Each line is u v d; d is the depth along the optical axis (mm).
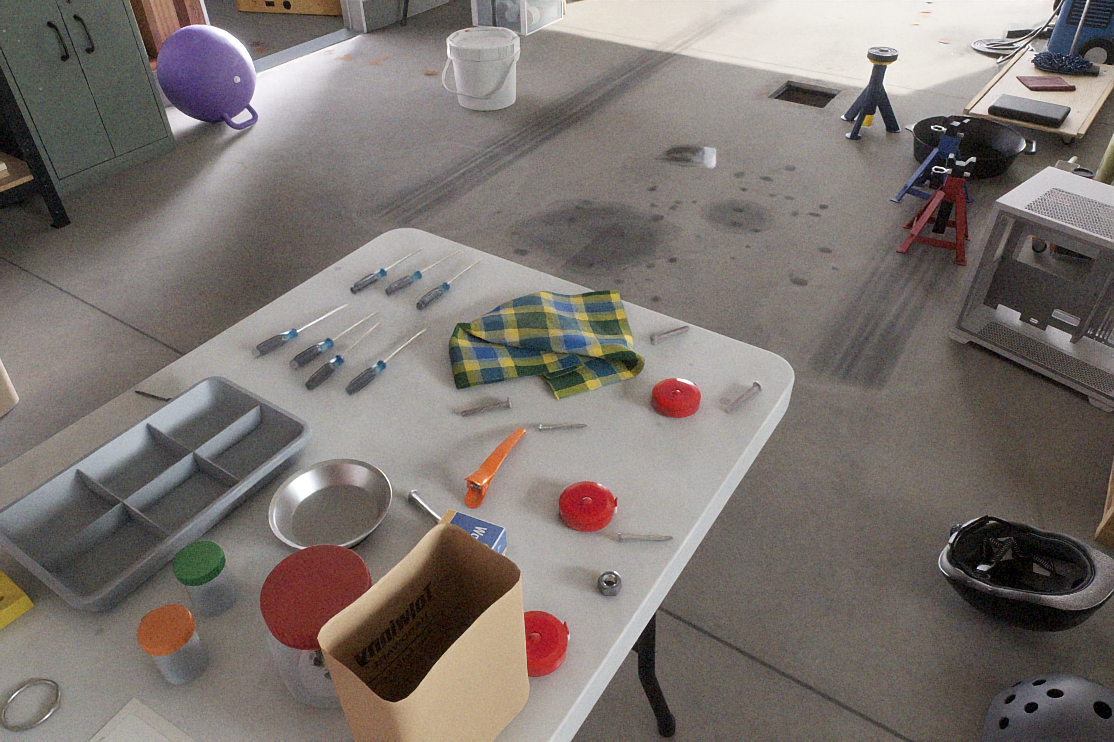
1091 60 3615
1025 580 1487
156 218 2736
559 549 699
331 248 2559
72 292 2385
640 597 659
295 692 581
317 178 2956
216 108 3235
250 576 682
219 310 2298
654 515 727
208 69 3135
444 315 977
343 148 3161
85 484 755
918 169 2682
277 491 718
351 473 746
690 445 796
